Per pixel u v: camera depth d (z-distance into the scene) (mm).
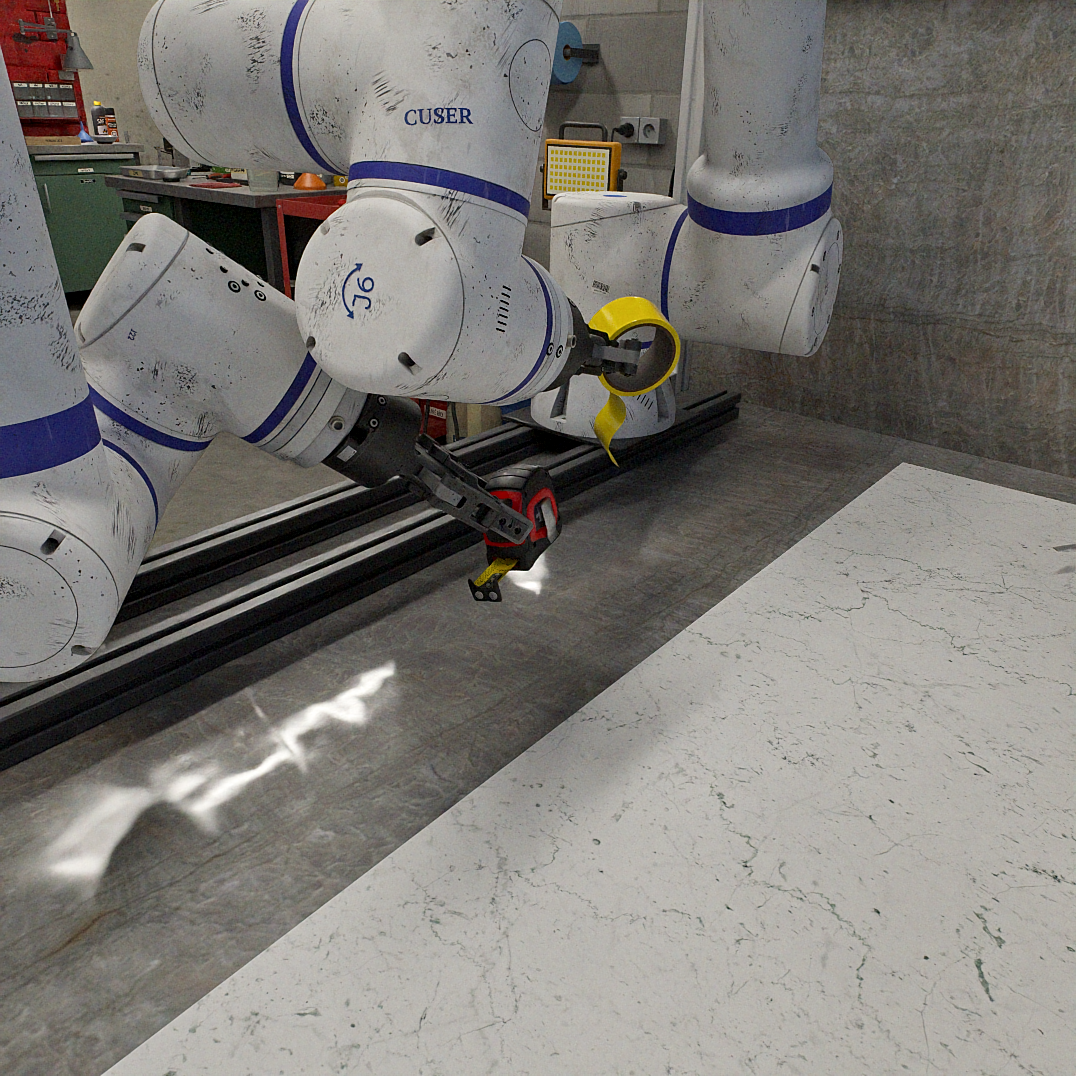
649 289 1052
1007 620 844
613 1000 473
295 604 787
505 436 1158
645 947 504
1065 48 1043
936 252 1203
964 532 1021
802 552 963
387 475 645
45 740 639
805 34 838
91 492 472
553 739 668
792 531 1013
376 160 450
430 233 439
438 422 3166
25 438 436
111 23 5502
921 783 634
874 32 1163
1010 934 518
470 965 490
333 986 477
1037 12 1048
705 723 690
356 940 503
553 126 2848
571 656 771
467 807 601
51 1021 455
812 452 1251
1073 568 945
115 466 520
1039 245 1124
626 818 595
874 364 1305
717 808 606
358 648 773
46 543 438
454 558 931
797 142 905
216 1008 463
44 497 447
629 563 931
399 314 442
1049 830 595
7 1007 462
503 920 518
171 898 527
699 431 1294
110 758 637
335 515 971
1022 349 1175
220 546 859
